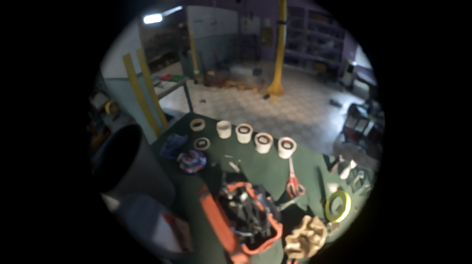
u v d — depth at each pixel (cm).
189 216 41.6
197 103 257.3
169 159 61.7
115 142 34.5
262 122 205.5
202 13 256.1
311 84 325.5
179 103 262.5
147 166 31.1
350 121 201.4
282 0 146.3
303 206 42.2
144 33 393.4
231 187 46.6
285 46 400.4
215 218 26.7
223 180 46.9
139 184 26.9
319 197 43.7
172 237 22.8
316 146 163.4
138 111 76.0
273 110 229.5
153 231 17.1
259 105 242.8
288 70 413.3
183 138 68.7
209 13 275.6
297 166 56.3
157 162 39.3
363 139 146.9
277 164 58.0
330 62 346.7
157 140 72.0
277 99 258.8
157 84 140.1
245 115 220.6
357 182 44.0
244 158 61.6
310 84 325.1
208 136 73.3
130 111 88.9
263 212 39.1
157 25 428.2
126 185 22.6
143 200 20.2
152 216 20.1
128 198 19.3
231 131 75.7
